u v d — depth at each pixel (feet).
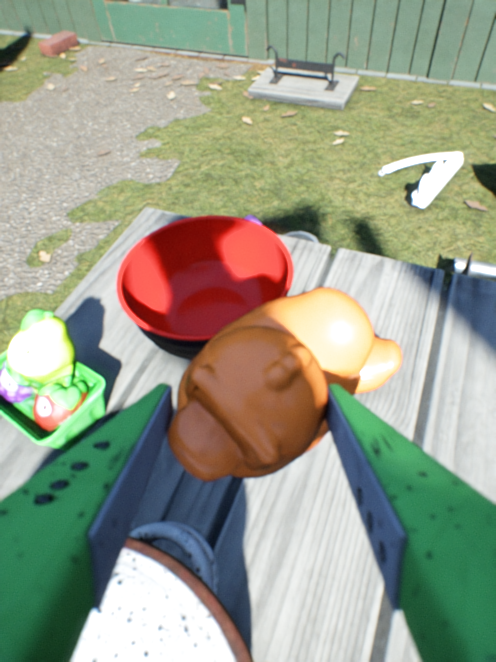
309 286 1.800
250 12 7.046
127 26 7.972
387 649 1.062
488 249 4.450
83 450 0.363
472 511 0.286
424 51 6.607
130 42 8.172
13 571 0.231
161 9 7.530
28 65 7.899
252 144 5.899
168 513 1.276
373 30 6.654
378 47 6.792
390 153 5.605
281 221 4.880
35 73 7.665
